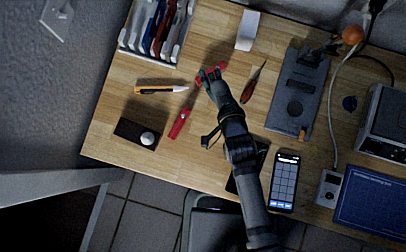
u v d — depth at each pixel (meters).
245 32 0.960
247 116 1.050
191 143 1.036
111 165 1.576
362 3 0.888
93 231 1.832
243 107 1.053
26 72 0.645
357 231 1.030
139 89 1.029
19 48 0.600
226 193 1.026
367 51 1.084
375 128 0.991
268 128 1.031
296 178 1.028
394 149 1.008
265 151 1.032
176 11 1.065
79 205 1.842
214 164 1.033
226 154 0.794
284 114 1.037
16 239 1.813
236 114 0.827
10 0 0.538
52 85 0.764
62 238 1.822
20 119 0.676
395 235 1.028
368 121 1.005
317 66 1.030
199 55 1.063
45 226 1.825
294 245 1.865
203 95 1.051
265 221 0.748
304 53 0.996
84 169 1.131
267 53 1.072
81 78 0.915
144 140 0.971
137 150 1.028
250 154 0.785
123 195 1.855
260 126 1.049
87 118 1.059
